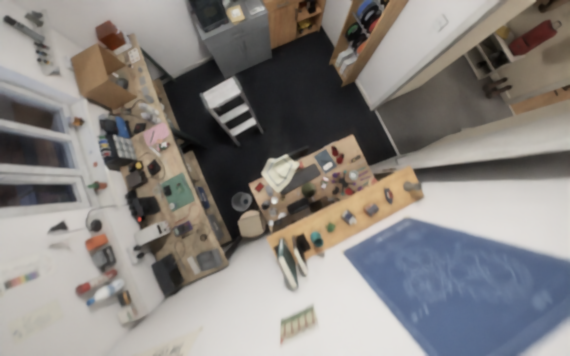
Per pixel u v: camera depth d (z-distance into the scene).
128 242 1.190
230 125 2.321
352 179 1.510
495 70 2.113
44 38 1.054
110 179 1.233
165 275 1.187
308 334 0.444
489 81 2.378
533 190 0.512
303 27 2.291
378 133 2.316
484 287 0.333
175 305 1.032
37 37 1.017
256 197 1.524
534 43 1.714
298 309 0.558
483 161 0.934
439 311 0.338
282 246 0.765
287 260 0.700
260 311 0.634
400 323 0.357
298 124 2.322
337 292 0.553
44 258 0.722
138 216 1.307
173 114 2.142
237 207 2.044
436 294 0.378
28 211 0.811
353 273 0.608
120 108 1.517
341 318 0.447
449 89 2.364
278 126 2.320
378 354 0.319
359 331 0.387
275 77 2.367
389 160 1.990
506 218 0.472
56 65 1.046
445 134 2.319
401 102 2.347
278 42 2.272
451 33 1.065
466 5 0.927
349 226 0.898
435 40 1.191
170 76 2.227
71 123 1.160
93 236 0.969
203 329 0.666
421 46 1.311
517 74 2.084
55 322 0.658
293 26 2.114
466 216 0.582
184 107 2.338
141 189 1.367
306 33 2.346
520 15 1.800
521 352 0.215
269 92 2.352
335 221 0.900
